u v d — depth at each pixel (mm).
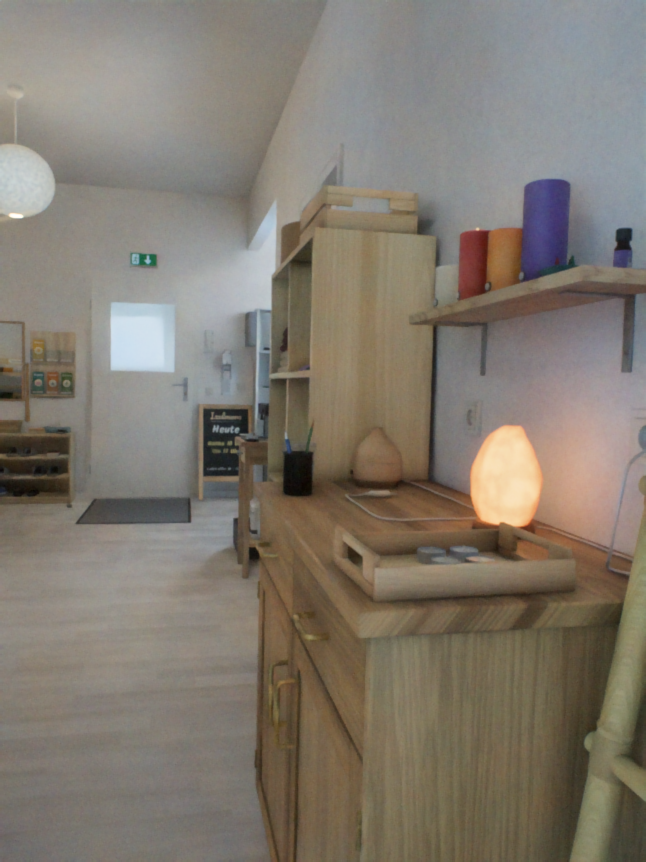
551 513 1306
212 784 1953
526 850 836
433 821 807
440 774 805
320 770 1053
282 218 4606
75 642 2989
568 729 837
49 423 6557
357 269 1801
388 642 781
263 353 6914
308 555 1038
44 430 6354
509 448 1146
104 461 6654
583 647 834
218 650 2937
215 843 1703
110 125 4958
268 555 1447
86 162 5810
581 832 773
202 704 2439
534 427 1371
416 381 1855
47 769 2009
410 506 1444
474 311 1355
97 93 4412
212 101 4494
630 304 1080
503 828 827
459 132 1748
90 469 6633
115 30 3615
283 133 4601
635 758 860
